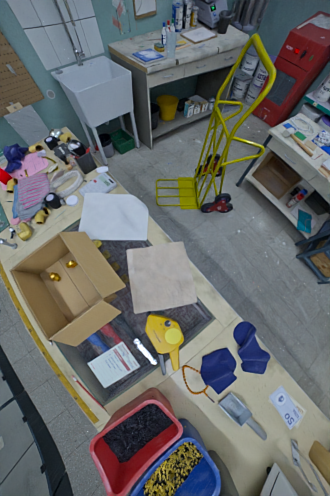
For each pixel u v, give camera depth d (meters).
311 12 1.545
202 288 0.540
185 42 1.157
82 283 0.524
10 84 0.972
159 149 1.885
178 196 1.671
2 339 1.233
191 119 1.890
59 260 0.542
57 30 0.944
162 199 1.680
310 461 0.395
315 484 0.385
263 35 1.802
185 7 1.147
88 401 0.425
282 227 1.644
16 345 1.228
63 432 1.051
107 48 1.131
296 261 1.540
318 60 1.394
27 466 0.870
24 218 0.562
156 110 1.692
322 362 1.256
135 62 1.035
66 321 0.481
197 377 0.460
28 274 0.467
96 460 0.303
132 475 0.300
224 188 1.751
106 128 1.798
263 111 2.052
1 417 0.899
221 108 1.960
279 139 1.033
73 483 0.976
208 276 1.471
